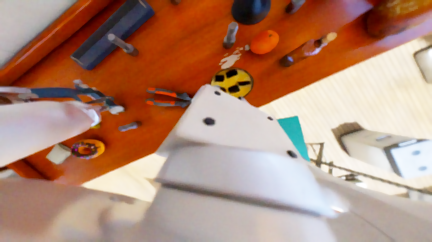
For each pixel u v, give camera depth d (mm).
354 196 176
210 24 259
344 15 235
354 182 751
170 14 261
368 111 1083
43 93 187
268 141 57
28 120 132
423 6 183
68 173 407
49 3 228
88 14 261
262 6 230
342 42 247
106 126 347
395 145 841
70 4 244
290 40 254
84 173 401
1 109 126
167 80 298
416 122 1071
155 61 289
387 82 1013
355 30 240
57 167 405
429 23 227
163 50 281
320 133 1171
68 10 245
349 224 151
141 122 334
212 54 274
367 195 168
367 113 1088
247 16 241
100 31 267
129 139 351
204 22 259
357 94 1056
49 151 390
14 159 125
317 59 258
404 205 146
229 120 55
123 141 355
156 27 270
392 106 1056
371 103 1064
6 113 124
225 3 247
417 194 580
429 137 1094
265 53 264
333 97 1079
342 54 252
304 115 1141
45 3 226
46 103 163
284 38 254
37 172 412
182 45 275
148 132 340
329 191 205
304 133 1185
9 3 206
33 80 330
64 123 161
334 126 1143
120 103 325
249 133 54
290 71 269
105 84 315
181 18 261
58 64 312
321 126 1153
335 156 1217
